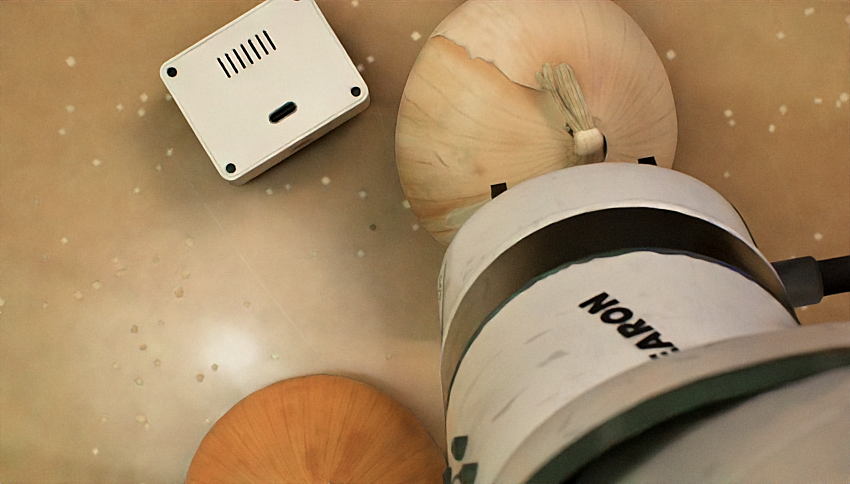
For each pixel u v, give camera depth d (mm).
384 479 501
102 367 553
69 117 555
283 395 511
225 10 557
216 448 508
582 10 501
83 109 555
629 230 362
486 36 494
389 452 504
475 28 497
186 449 552
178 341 553
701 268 351
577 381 315
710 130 555
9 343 553
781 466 135
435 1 557
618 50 500
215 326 553
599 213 370
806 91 556
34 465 552
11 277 554
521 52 491
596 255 355
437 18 556
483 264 379
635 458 184
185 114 527
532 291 354
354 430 503
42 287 553
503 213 414
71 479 551
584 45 495
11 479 551
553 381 319
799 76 556
